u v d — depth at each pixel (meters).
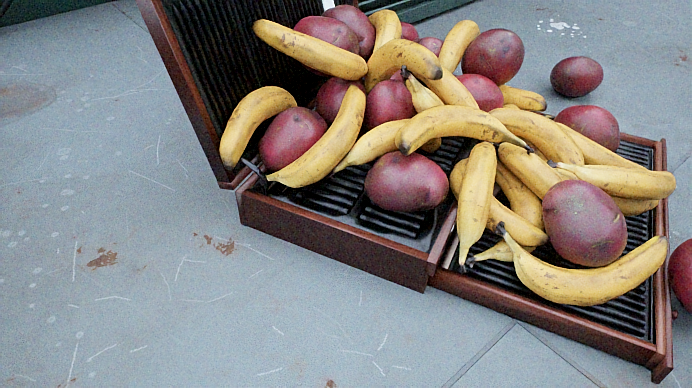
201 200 0.617
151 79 0.839
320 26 0.587
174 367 0.450
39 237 0.565
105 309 0.495
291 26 0.622
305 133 0.542
